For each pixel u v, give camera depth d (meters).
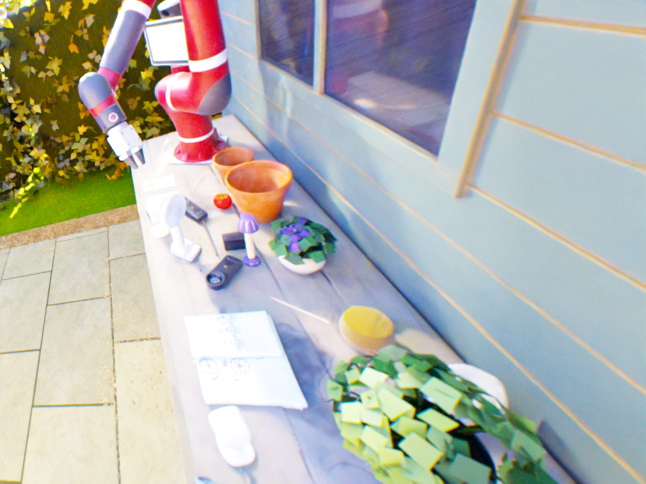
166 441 1.328
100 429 1.459
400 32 1.392
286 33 1.453
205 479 0.550
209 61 0.929
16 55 2.585
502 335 0.481
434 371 0.448
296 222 0.769
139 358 1.638
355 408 0.435
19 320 2.161
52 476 1.393
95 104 0.924
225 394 0.652
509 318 0.463
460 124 0.443
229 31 1.256
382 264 0.717
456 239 0.511
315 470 0.530
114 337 1.786
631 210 0.311
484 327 0.507
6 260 2.743
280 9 1.405
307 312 0.714
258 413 0.616
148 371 1.571
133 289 1.982
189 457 0.607
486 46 0.385
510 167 0.405
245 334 0.721
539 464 0.342
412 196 0.576
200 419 0.645
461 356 0.568
